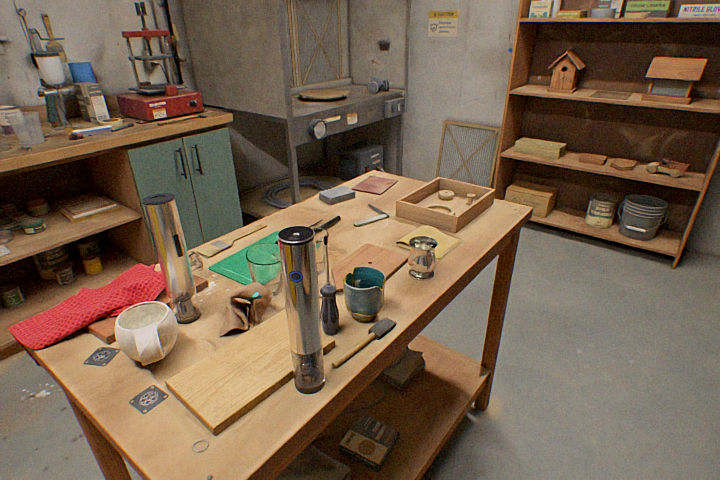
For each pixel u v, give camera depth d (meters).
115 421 0.649
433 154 3.775
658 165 2.608
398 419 1.417
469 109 3.419
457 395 1.503
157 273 0.912
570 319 2.221
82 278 2.411
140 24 2.557
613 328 2.155
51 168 2.384
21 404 1.768
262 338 0.783
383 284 0.819
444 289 0.950
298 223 1.257
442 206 1.321
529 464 1.512
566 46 2.844
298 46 3.131
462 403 1.472
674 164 2.597
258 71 2.506
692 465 1.503
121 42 2.505
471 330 2.152
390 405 1.468
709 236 2.765
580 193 3.143
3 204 2.221
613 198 2.895
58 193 2.445
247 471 0.576
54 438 1.624
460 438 1.607
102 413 0.662
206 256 1.083
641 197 2.840
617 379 1.856
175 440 0.619
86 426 0.968
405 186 1.516
